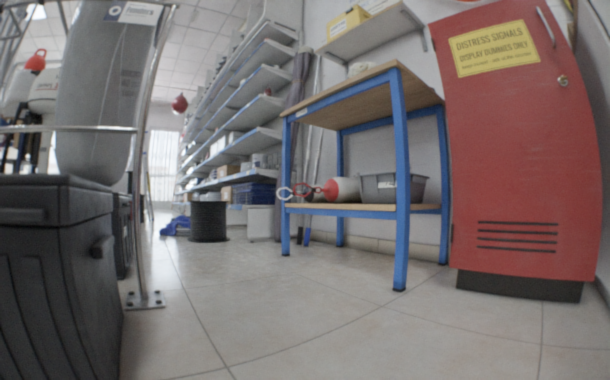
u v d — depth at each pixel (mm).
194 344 388
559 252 377
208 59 4185
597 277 343
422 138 1115
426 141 1098
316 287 785
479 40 525
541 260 420
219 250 1338
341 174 1516
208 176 4271
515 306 449
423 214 1117
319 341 443
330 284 816
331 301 663
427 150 1096
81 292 178
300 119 1320
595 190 291
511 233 504
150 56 2686
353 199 1100
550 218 408
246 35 2046
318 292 738
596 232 283
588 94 364
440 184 1043
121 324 369
